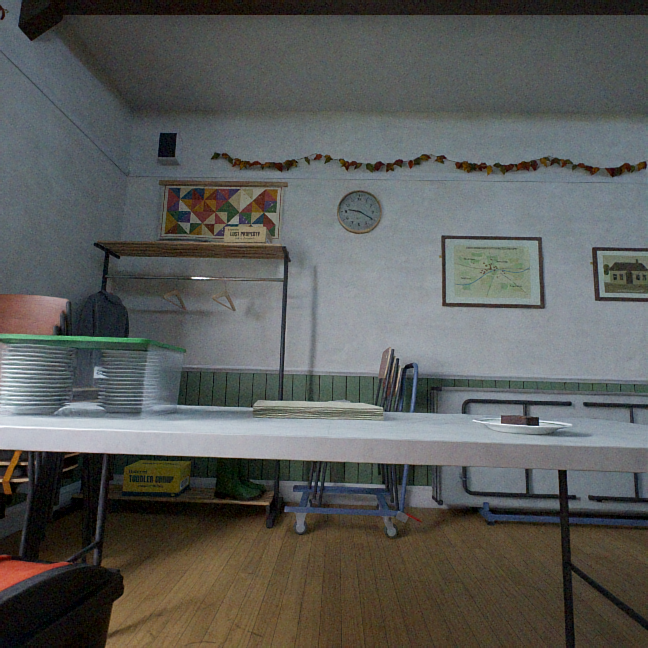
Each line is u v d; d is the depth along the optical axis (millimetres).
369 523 2557
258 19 2547
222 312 3183
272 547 2141
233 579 1783
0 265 2128
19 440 750
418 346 3103
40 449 746
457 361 3079
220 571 1854
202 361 3136
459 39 2649
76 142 2709
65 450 745
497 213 3224
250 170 3334
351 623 1481
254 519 2567
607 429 1043
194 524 2447
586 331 3081
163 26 2618
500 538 2367
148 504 2808
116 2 2233
